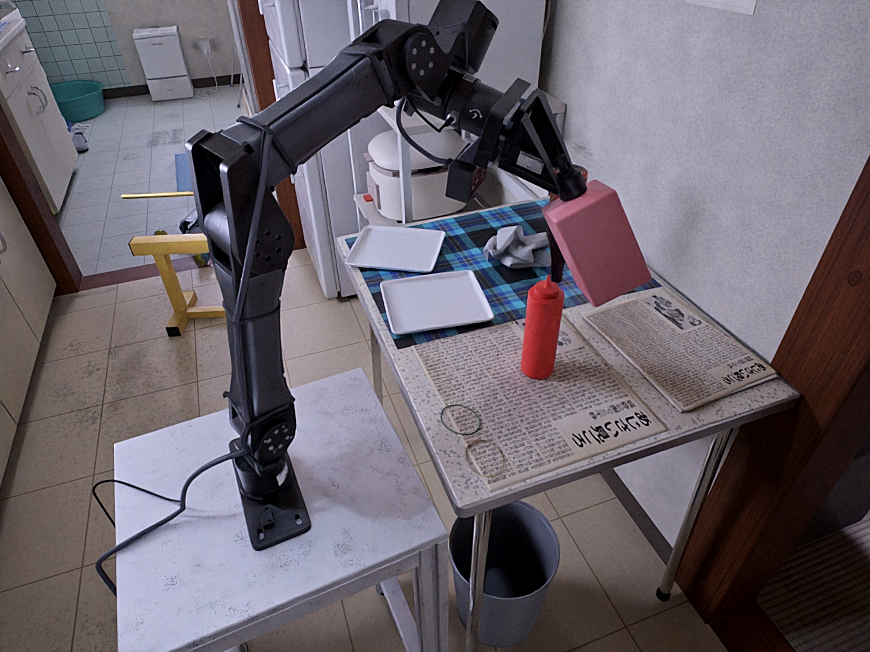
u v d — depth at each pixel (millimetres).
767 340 968
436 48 599
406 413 1835
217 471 805
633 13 1093
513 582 1392
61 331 2198
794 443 953
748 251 963
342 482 787
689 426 868
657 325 1049
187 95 4418
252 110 3865
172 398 1907
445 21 644
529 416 889
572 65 1318
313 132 557
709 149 993
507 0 1255
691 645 1276
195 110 4212
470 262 1236
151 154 3568
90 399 1910
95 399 1910
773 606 1340
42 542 1503
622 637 1292
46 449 1747
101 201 3067
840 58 750
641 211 1204
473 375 963
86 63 4289
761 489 1048
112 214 2948
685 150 1046
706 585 1272
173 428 869
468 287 1149
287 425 704
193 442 847
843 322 822
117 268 2542
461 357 998
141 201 3058
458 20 632
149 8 4226
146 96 4500
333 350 2082
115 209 2991
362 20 1303
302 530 723
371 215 1835
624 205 1254
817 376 883
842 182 785
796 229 868
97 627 1331
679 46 1004
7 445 1629
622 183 1243
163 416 1844
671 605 1346
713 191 1006
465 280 1168
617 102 1197
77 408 1879
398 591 1244
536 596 1130
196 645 635
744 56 886
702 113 989
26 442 1770
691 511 1146
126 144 3708
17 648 1298
